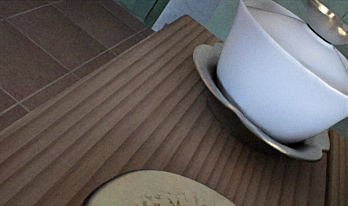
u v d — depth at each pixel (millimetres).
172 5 2574
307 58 245
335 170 324
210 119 276
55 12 2166
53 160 178
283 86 241
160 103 257
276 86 243
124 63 268
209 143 254
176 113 258
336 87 248
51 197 164
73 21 2202
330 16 277
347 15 1915
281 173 276
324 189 293
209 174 232
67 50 1977
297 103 243
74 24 2183
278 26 256
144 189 177
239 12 259
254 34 243
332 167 326
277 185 262
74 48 2021
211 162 241
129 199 169
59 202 164
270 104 250
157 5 2588
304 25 265
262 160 274
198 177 225
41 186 165
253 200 237
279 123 255
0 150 166
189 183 196
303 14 1972
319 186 292
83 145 195
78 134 198
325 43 260
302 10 1967
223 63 270
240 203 228
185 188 191
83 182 179
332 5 1920
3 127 1425
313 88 234
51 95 1685
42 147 180
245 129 265
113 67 257
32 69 1735
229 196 227
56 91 1720
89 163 189
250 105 257
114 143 208
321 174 307
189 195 189
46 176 170
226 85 267
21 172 164
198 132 257
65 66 1879
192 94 287
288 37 250
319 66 246
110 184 170
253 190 244
